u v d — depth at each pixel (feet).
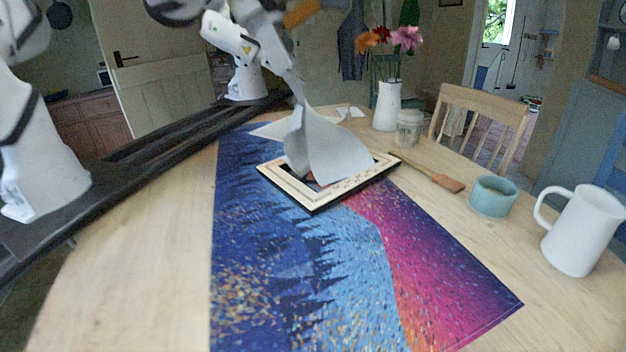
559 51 4.534
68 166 1.313
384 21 7.455
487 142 8.247
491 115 2.390
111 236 1.210
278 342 0.757
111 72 4.259
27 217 1.119
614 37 2.853
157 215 1.364
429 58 8.803
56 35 4.805
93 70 5.643
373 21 7.568
